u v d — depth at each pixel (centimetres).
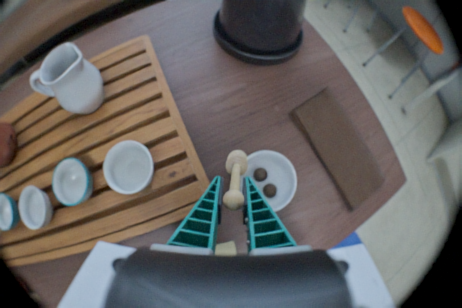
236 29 34.9
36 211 23.6
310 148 34.2
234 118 35.7
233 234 29.6
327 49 41.7
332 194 31.6
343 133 34.0
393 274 65.7
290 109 36.5
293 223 30.1
